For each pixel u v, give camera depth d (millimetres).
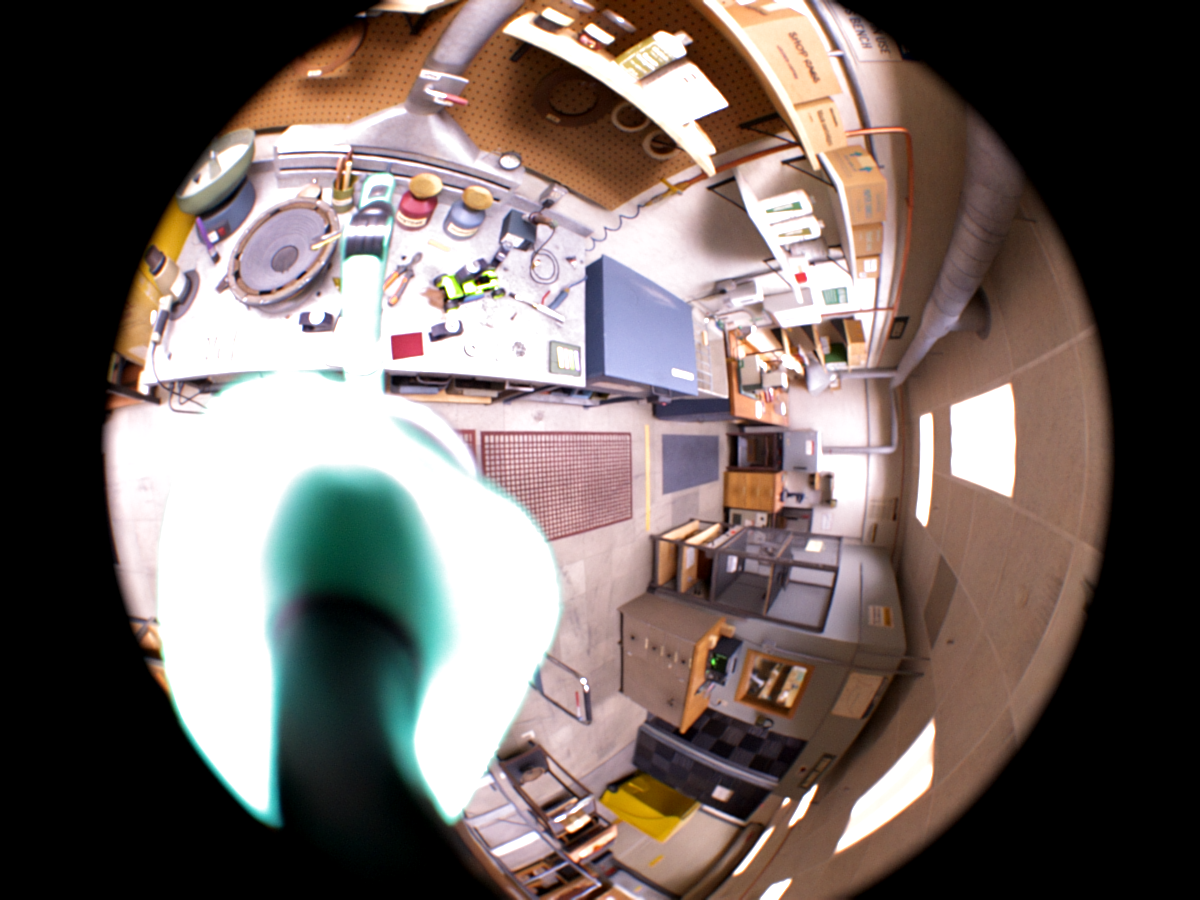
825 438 3436
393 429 88
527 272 852
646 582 2790
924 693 651
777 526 3607
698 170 637
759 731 2426
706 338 1716
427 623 89
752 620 1987
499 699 106
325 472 66
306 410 61
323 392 66
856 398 3051
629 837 2178
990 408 601
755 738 2335
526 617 121
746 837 1571
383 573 79
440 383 790
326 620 52
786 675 3432
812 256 868
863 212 448
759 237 958
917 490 2143
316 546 62
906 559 2201
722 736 2518
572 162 601
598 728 2337
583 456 2206
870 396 2893
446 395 1372
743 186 582
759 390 2128
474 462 183
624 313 1141
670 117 326
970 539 779
